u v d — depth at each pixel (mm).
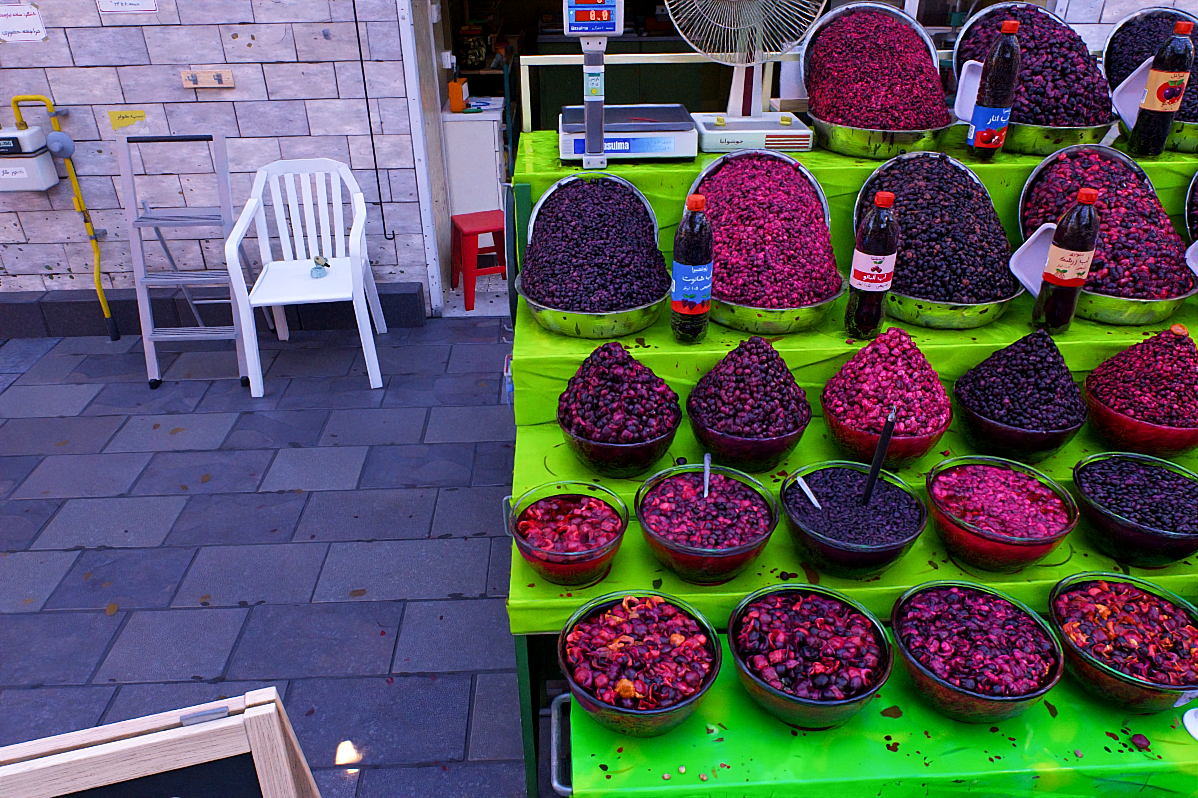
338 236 3820
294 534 2832
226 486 3068
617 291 1880
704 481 1652
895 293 1918
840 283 1985
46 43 3589
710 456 1698
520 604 1545
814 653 1386
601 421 1643
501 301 4484
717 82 7694
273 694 1138
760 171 2041
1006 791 1363
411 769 2052
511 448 3267
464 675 2302
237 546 2778
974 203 1995
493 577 2639
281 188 3952
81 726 2163
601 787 1327
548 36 6941
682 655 1383
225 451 3267
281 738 1129
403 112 3800
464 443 3305
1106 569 1602
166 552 2753
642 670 1361
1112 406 1747
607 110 2249
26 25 3548
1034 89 2161
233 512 2933
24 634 2442
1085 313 1966
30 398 3634
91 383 3752
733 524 1562
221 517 2910
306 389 3681
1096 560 1625
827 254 1933
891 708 1452
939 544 1672
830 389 1765
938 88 2193
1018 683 1335
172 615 2505
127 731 1096
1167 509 1548
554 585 1581
